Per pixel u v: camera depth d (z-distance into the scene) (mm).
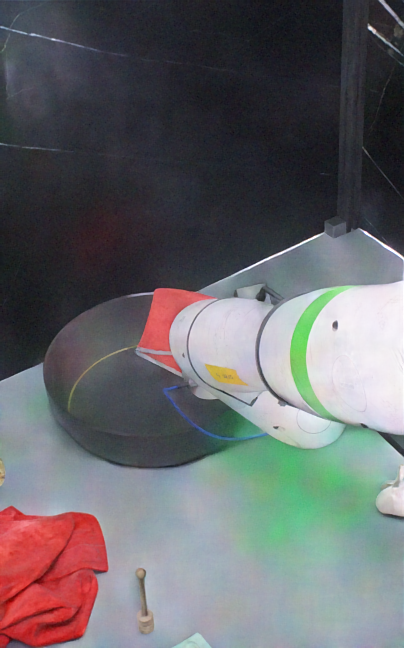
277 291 1978
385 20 1832
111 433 1601
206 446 1635
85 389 1799
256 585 1490
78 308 1851
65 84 1627
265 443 1692
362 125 1982
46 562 1501
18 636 1419
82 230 1776
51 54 1590
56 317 1833
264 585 1489
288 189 1998
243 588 1487
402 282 940
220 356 1212
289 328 1027
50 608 1432
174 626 1446
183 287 1967
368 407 907
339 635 1423
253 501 1604
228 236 1969
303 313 1018
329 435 1344
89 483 1647
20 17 1534
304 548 1533
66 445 1710
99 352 1853
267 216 2001
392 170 1967
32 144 1645
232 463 1663
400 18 1801
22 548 1523
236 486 1628
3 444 1719
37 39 1565
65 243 1769
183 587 1493
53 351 1762
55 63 1600
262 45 1803
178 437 1598
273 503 1599
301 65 1872
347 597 1467
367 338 898
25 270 1750
